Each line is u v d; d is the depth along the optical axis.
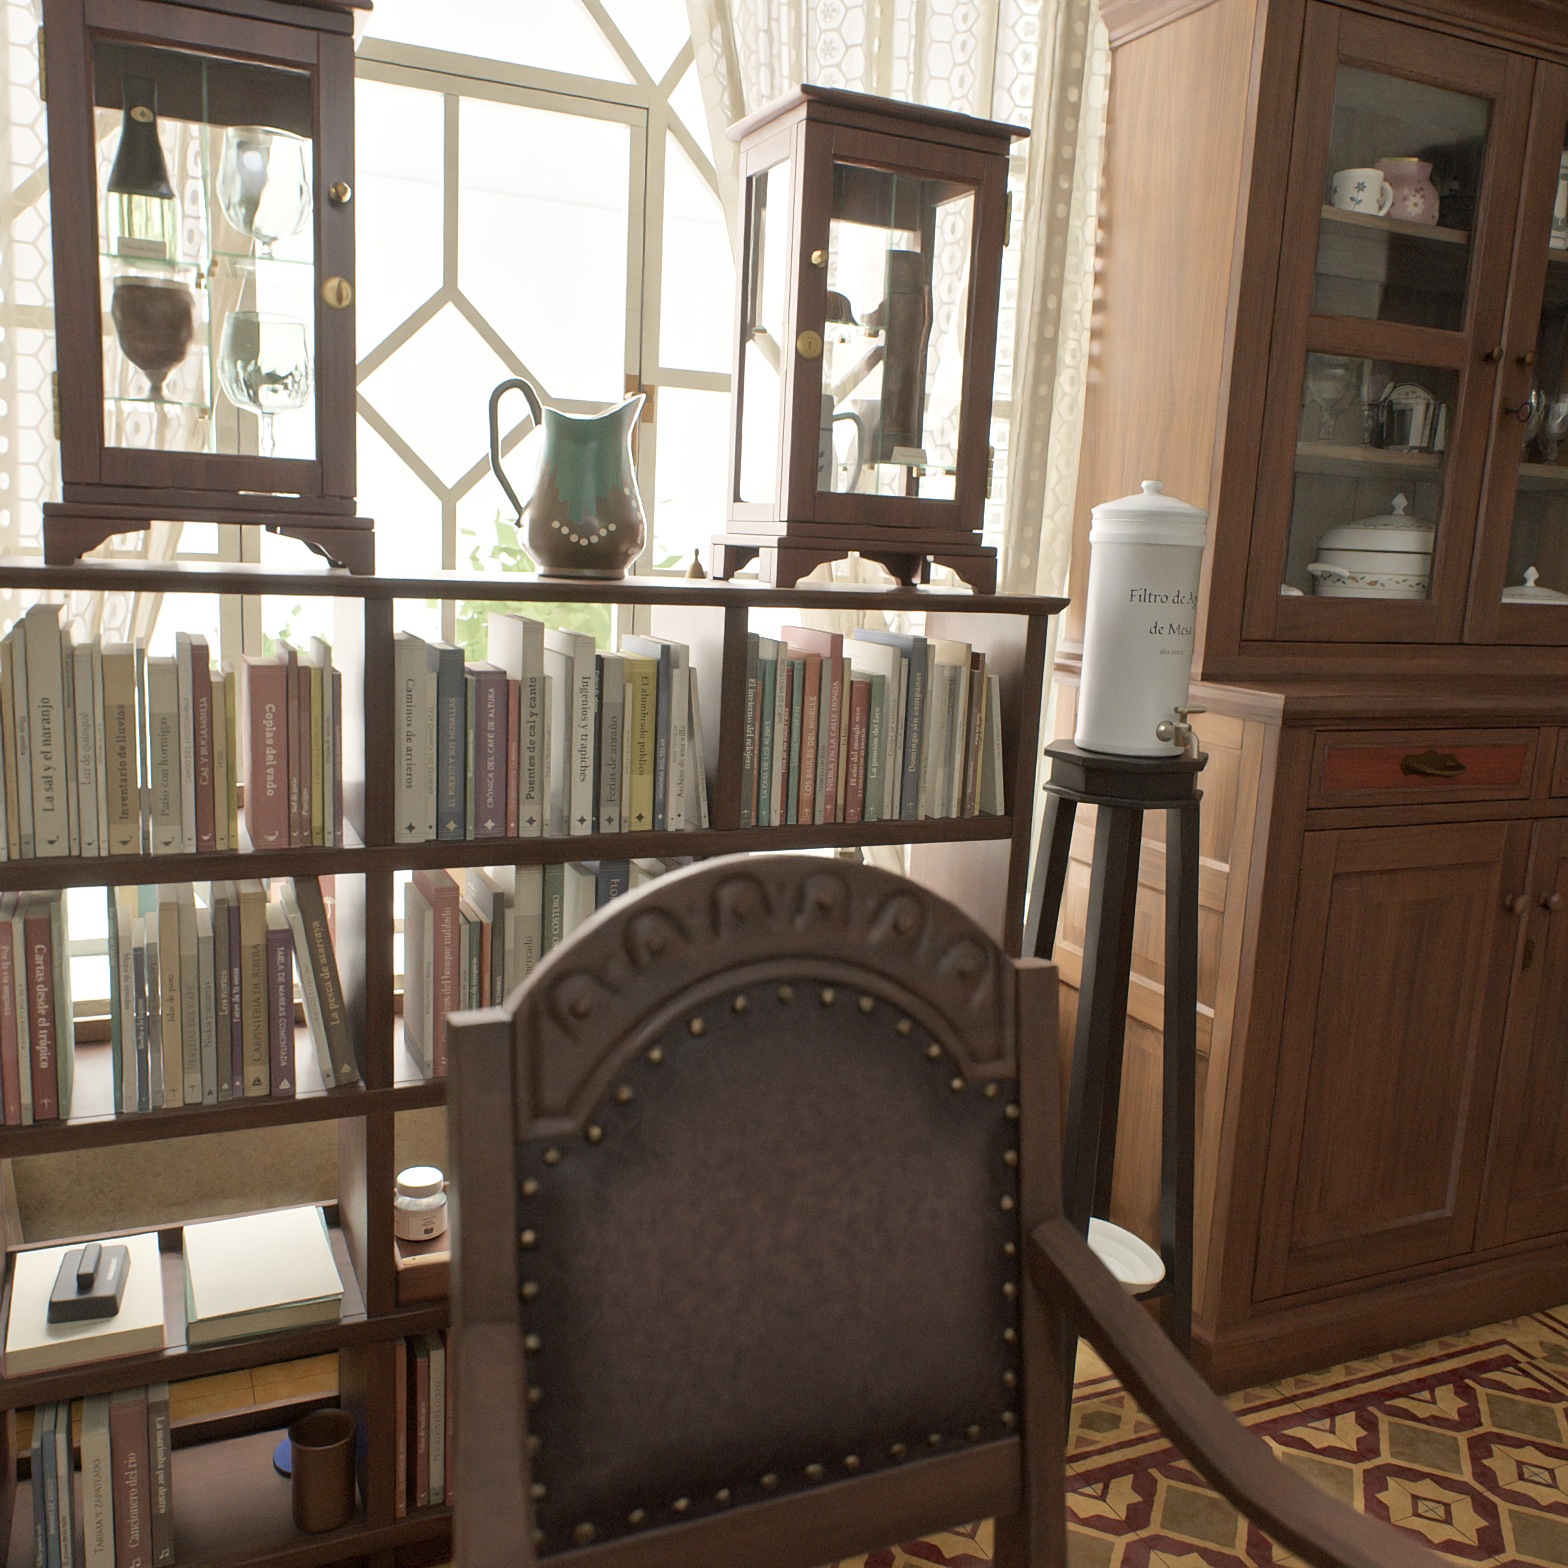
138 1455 1.486
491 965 1.549
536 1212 0.855
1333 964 2.009
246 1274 1.570
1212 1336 2.032
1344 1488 1.852
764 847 1.640
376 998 1.486
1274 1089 2.000
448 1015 0.852
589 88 2.085
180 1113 1.423
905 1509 0.970
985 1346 0.980
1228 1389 2.048
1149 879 2.136
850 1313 0.928
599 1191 0.862
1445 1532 1.777
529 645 1.501
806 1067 0.911
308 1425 1.619
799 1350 0.913
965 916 0.973
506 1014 0.853
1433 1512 1.814
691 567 1.748
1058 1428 1.009
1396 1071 2.097
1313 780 1.924
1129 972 2.037
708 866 0.898
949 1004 0.970
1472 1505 1.831
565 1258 0.856
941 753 1.738
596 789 1.569
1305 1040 2.006
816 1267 0.917
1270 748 1.900
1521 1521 1.804
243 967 1.446
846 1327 0.927
